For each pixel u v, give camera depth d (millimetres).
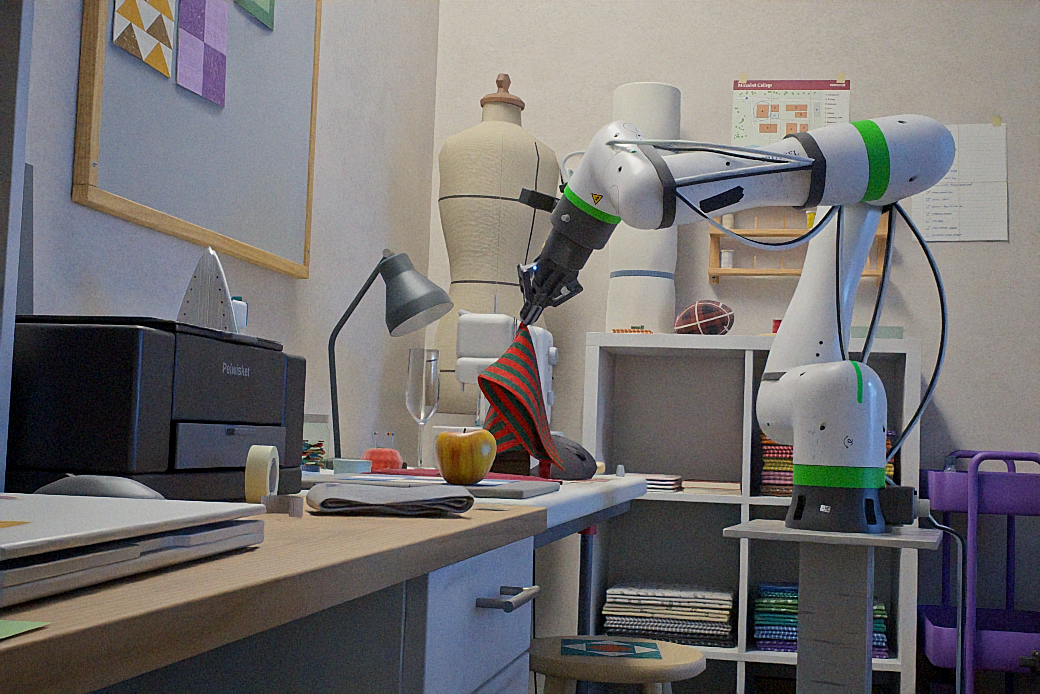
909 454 2789
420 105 3255
